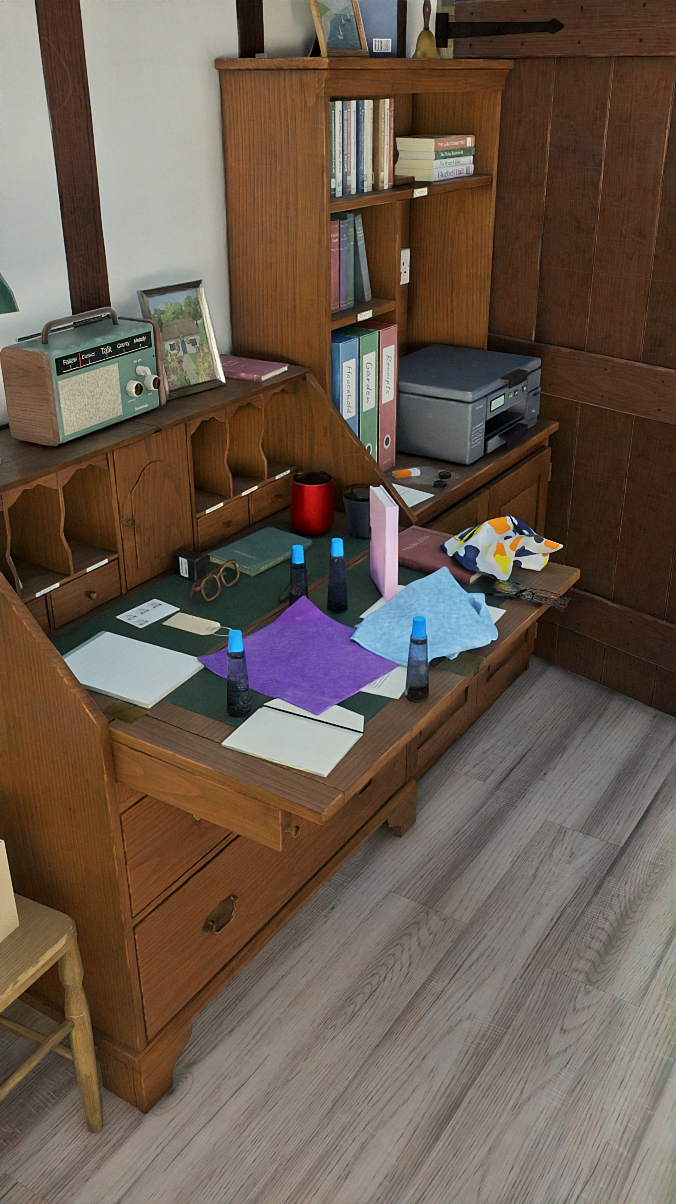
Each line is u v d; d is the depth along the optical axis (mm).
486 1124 1833
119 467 1849
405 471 2490
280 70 2052
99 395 1805
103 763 1547
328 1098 1880
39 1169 1761
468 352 2822
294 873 2130
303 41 2345
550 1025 2022
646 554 2865
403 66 2186
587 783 2709
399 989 2103
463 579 1966
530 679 3174
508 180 2820
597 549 2980
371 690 1633
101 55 1886
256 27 2199
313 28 2363
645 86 2469
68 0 1794
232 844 1903
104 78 1904
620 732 2917
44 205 1859
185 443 1983
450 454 2562
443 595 1784
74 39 1823
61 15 1789
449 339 2925
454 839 2514
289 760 1461
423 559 2027
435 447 2577
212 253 2259
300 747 1489
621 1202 1705
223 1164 1768
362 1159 1775
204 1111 1858
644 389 2690
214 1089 1898
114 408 1844
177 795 1515
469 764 2786
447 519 2439
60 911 1773
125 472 1865
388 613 1800
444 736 2738
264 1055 1963
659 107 2460
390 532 1846
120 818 1614
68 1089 1899
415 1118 1844
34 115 1797
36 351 1685
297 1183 1737
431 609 1761
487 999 2080
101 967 1770
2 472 1653
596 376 2782
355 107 2221
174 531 2013
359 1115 1850
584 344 2806
